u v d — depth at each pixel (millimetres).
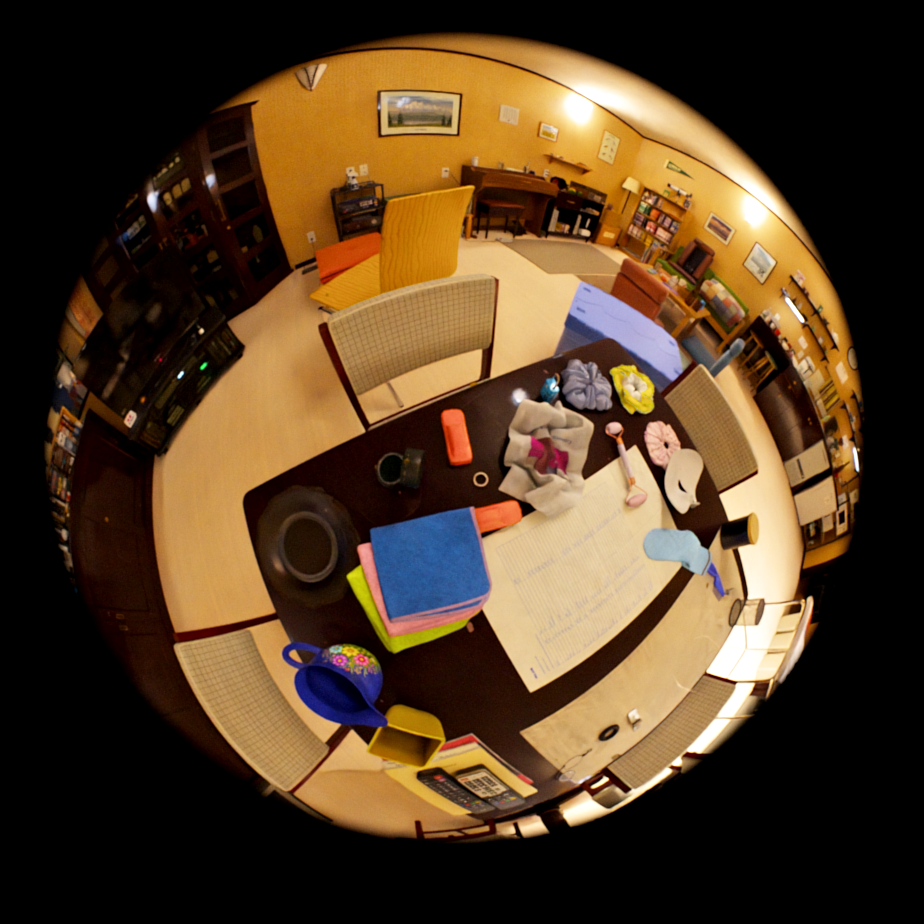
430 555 320
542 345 1343
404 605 286
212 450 953
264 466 951
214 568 697
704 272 1586
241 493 882
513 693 238
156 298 500
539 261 1896
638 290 1278
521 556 345
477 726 203
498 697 235
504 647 279
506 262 1817
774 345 1075
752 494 979
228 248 939
